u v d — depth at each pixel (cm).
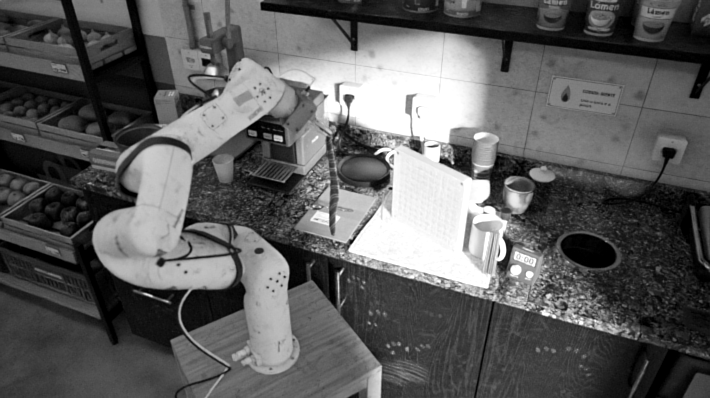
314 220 162.4
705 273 137.4
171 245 86.9
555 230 158.7
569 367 145.0
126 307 219.6
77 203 225.1
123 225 85.4
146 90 230.4
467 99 176.9
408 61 177.7
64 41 201.6
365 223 161.8
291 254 163.8
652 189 166.9
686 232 157.7
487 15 147.8
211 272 99.3
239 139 200.6
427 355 164.5
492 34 138.9
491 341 151.0
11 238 219.9
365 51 181.7
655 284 140.1
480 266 145.4
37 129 227.2
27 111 237.4
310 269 164.1
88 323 248.4
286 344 123.2
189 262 95.9
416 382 173.5
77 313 253.5
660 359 132.3
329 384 121.4
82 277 224.1
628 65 152.9
